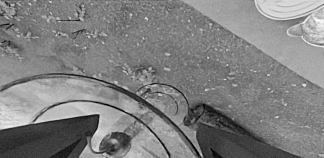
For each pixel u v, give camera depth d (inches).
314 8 8.98
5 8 67.28
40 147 2.14
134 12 56.62
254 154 2.27
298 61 15.17
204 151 3.57
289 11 9.26
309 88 57.67
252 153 2.31
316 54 14.42
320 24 12.77
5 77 112.11
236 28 14.71
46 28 72.77
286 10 9.26
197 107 77.01
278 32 14.00
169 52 63.51
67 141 2.71
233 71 61.44
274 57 15.51
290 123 70.55
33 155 2.08
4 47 85.68
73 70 83.22
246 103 70.12
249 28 14.41
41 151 2.18
